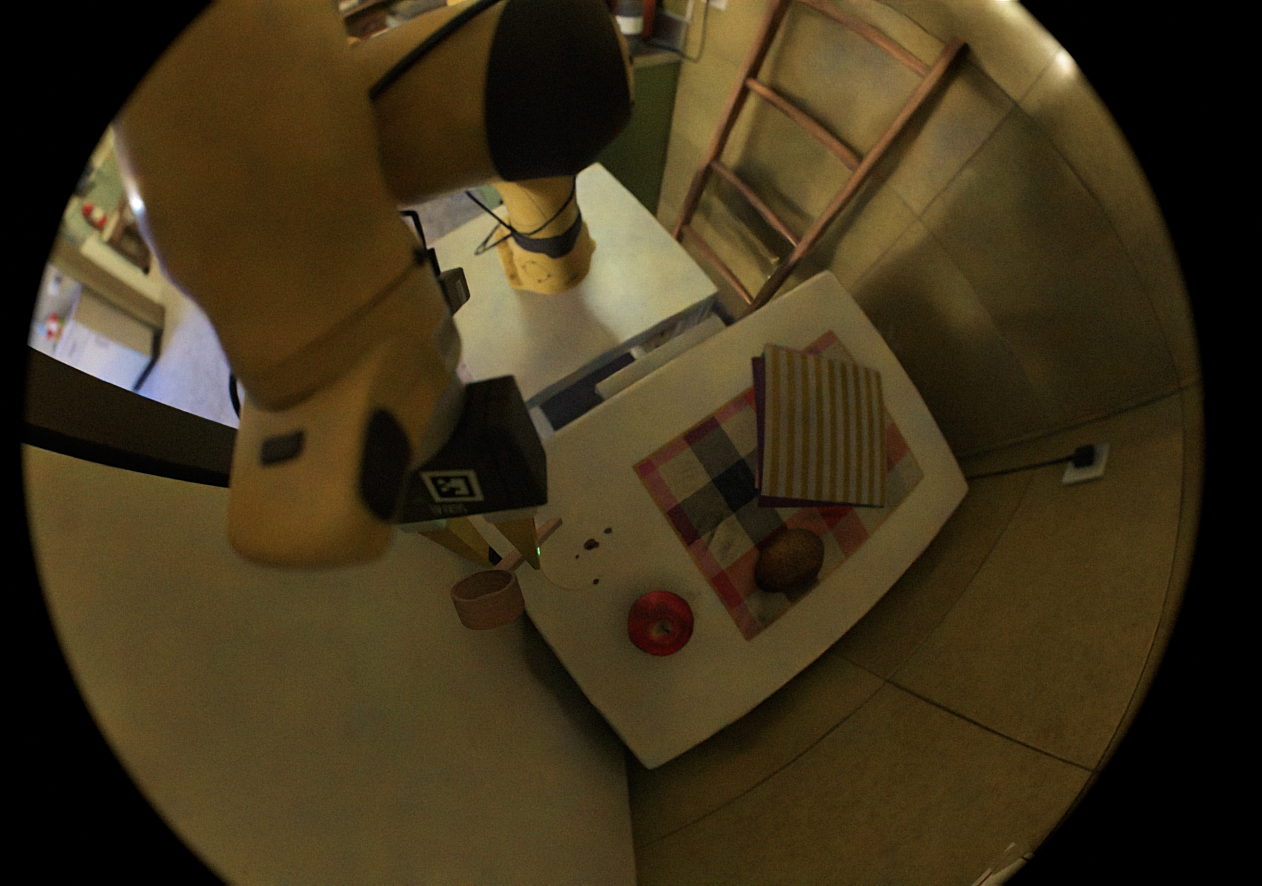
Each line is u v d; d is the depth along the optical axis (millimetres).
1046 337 382
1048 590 241
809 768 312
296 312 79
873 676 388
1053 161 206
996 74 193
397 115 96
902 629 428
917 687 310
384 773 148
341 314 88
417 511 196
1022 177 277
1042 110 166
